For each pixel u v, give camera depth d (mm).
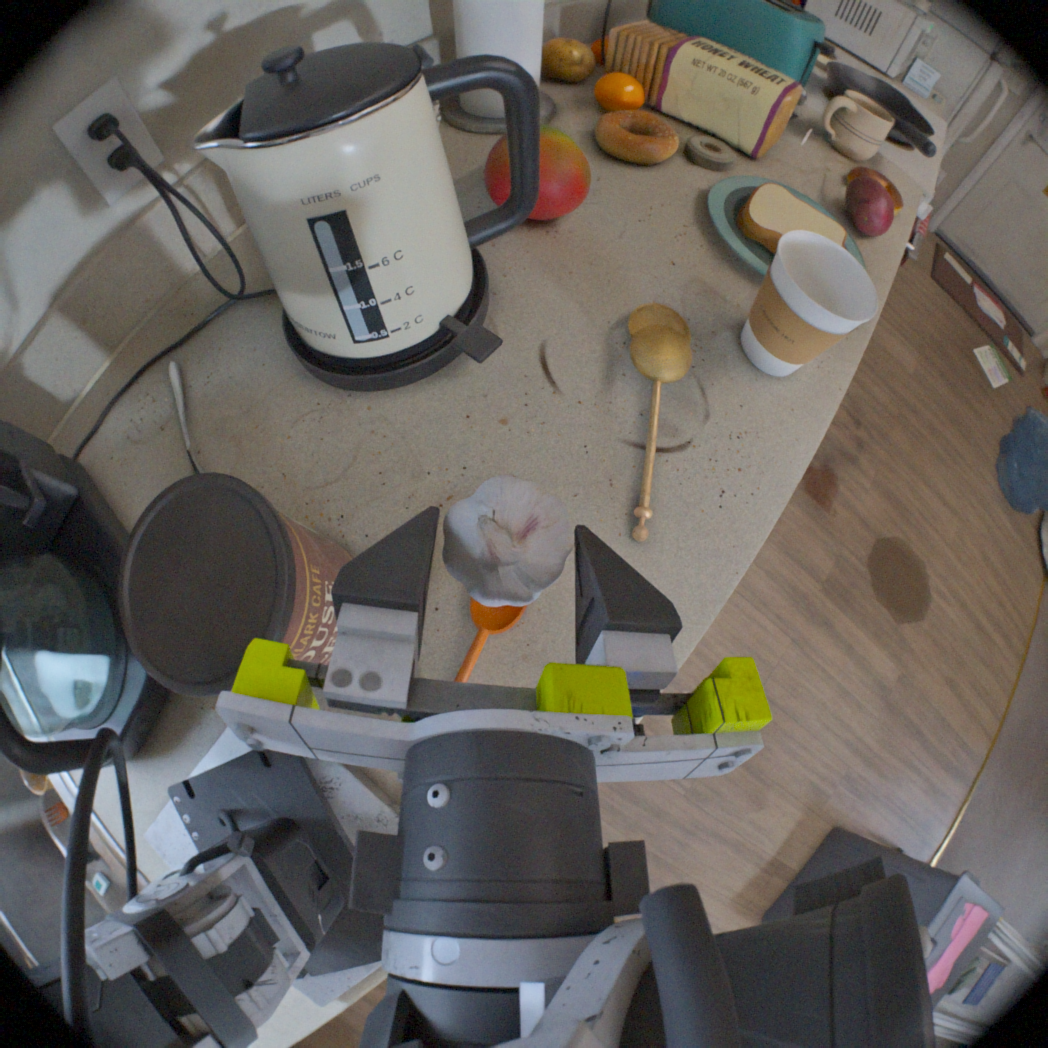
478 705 124
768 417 361
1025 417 1472
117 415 348
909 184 488
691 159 440
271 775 262
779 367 353
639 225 407
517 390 358
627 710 115
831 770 1125
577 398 358
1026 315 1561
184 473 336
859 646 1214
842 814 1089
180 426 346
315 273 244
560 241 397
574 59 430
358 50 165
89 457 338
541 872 83
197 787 255
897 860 761
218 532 187
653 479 344
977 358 1525
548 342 369
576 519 336
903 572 1269
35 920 238
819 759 1134
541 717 109
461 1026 56
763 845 1073
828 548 1282
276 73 148
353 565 139
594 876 89
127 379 358
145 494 331
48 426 330
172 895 132
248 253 393
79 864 65
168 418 348
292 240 219
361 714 300
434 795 96
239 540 186
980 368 1512
